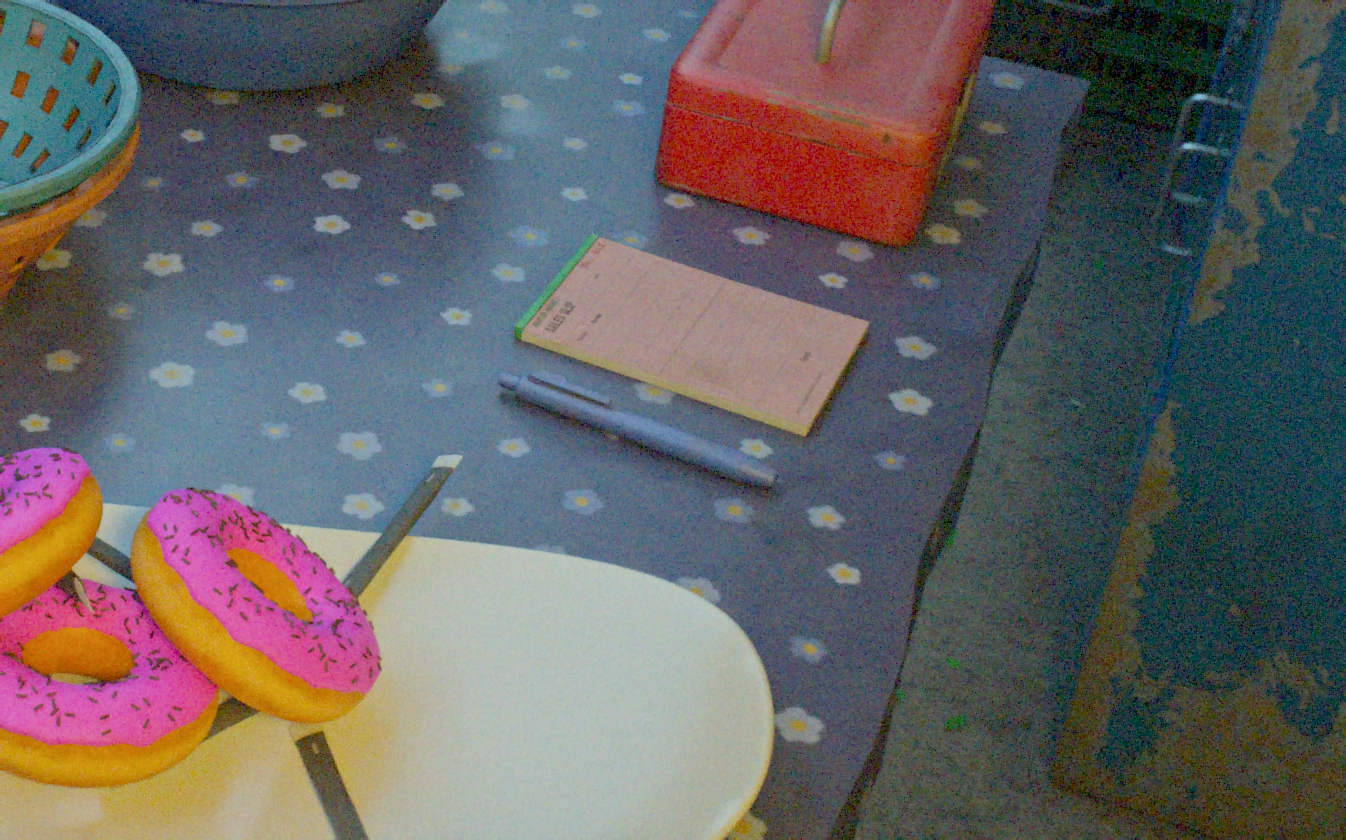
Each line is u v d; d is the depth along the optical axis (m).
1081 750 1.942
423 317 1.142
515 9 1.442
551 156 1.287
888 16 1.305
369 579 0.934
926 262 1.214
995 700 2.057
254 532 0.891
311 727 0.875
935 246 1.228
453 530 1.002
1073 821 1.937
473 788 0.854
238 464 1.033
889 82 1.236
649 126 1.323
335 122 1.305
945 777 1.972
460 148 1.288
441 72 1.364
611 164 1.283
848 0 1.320
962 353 1.143
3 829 0.813
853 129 1.202
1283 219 1.677
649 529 1.011
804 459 1.061
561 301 1.150
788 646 0.951
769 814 0.870
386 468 1.037
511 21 1.427
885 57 1.261
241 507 0.897
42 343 1.104
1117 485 2.339
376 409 1.074
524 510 1.017
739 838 0.858
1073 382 2.492
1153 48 2.961
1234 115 2.059
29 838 0.811
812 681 0.934
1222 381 1.749
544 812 0.839
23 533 0.821
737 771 0.834
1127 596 1.862
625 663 0.899
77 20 1.178
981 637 2.128
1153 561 1.838
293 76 1.314
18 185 1.036
